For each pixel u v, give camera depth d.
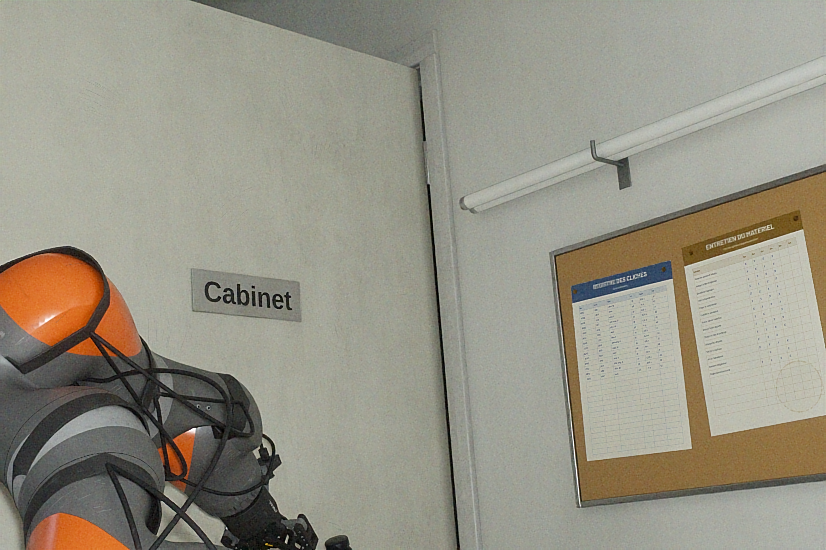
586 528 2.017
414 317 2.290
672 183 1.954
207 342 1.955
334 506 2.059
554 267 2.107
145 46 2.001
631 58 2.044
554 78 2.172
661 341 1.924
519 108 2.231
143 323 1.881
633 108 2.030
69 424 1.114
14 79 1.821
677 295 1.911
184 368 1.521
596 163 2.039
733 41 1.894
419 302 2.308
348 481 2.092
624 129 2.040
